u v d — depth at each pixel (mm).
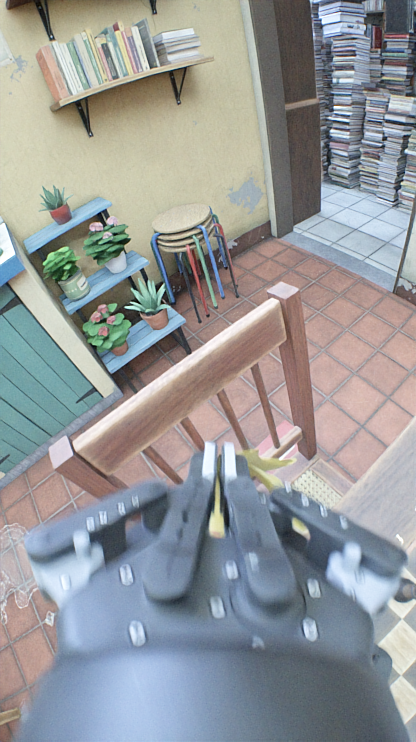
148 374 1617
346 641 55
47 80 808
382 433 1179
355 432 1209
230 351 393
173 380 362
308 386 538
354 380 1351
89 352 1263
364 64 1649
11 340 995
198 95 1246
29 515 1258
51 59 709
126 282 1723
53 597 76
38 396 1208
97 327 1218
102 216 1368
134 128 1198
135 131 1210
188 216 1397
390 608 308
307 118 1652
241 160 1650
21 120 898
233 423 481
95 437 335
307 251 1999
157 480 123
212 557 84
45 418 1296
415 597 267
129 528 118
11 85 785
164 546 79
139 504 106
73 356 1217
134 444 375
